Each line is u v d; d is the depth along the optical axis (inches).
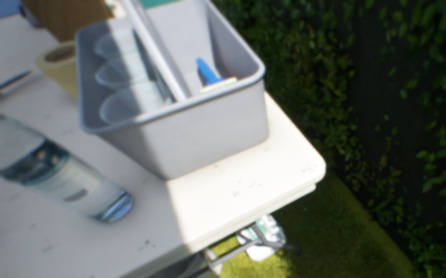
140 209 13.36
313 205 47.50
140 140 11.11
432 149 23.35
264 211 14.28
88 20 21.17
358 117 31.93
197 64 18.23
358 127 32.89
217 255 42.15
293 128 16.22
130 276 11.91
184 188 13.99
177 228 12.62
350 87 30.11
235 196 13.52
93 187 11.18
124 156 15.58
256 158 14.95
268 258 42.23
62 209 13.61
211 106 11.51
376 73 24.85
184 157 13.24
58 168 9.73
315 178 14.24
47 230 12.93
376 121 28.93
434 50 17.01
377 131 29.77
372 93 26.99
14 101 19.43
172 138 11.87
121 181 14.49
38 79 21.02
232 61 16.99
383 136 29.20
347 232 42.22
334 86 33.31
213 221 12.74
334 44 28.30
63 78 17.01
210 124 12.32
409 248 37.89
